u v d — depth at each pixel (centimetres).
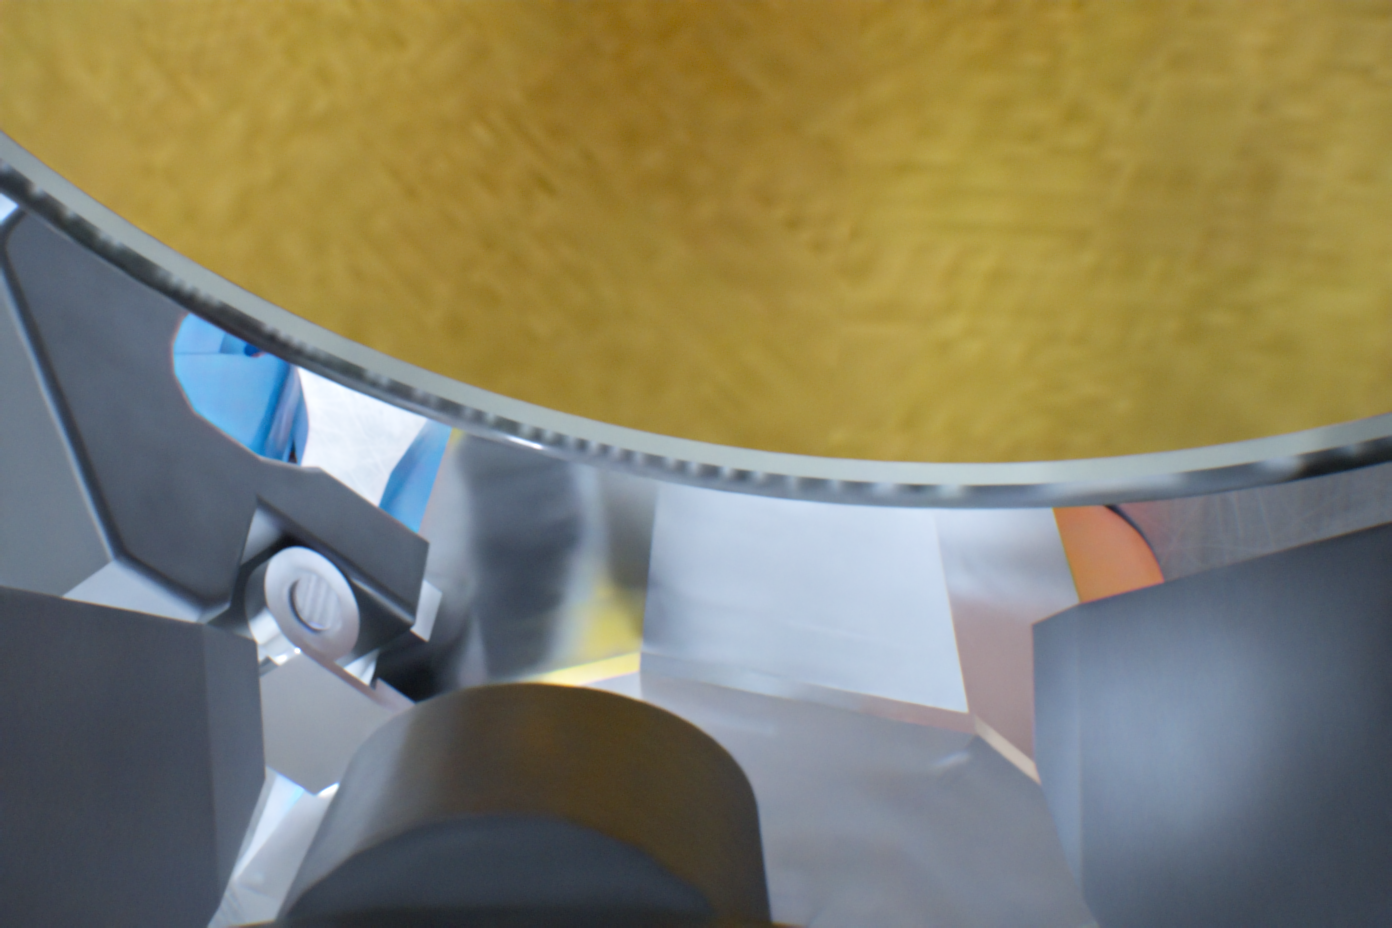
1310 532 32.6
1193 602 9.8
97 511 15.3
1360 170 9.3
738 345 9.8
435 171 9.7
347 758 16.9
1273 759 9.0
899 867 16.7
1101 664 11.2
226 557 16.0
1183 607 10.0
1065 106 9.8
